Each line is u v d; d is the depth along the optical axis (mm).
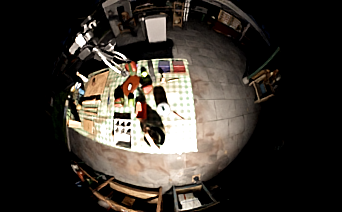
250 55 2219
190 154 1057
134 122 515
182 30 2153
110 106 544
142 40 1889
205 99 1334
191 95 578
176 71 639
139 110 539
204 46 1839
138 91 583
